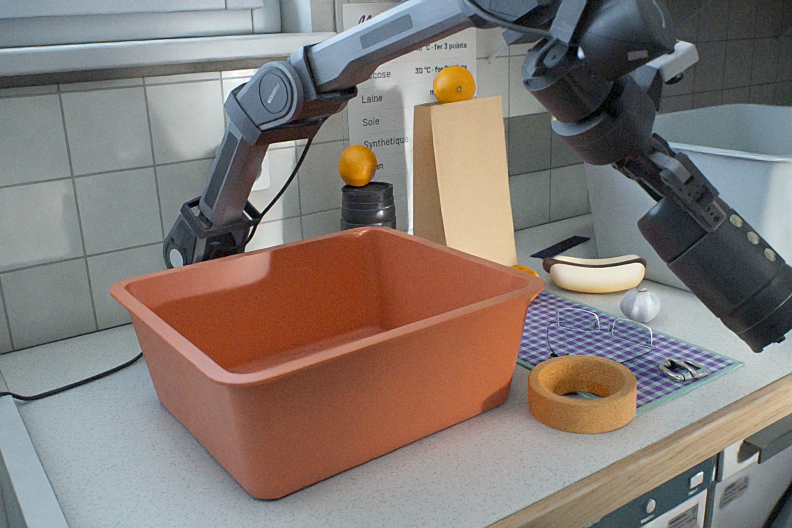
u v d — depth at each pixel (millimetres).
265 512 656
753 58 1775
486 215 1126
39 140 963
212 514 655
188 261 934
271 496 665
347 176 1113
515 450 735
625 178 1144
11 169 952
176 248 942
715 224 673
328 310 984
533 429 771
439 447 745
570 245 1357
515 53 1367
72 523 649
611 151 632
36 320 1010
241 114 804
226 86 1084
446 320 699
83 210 1012
